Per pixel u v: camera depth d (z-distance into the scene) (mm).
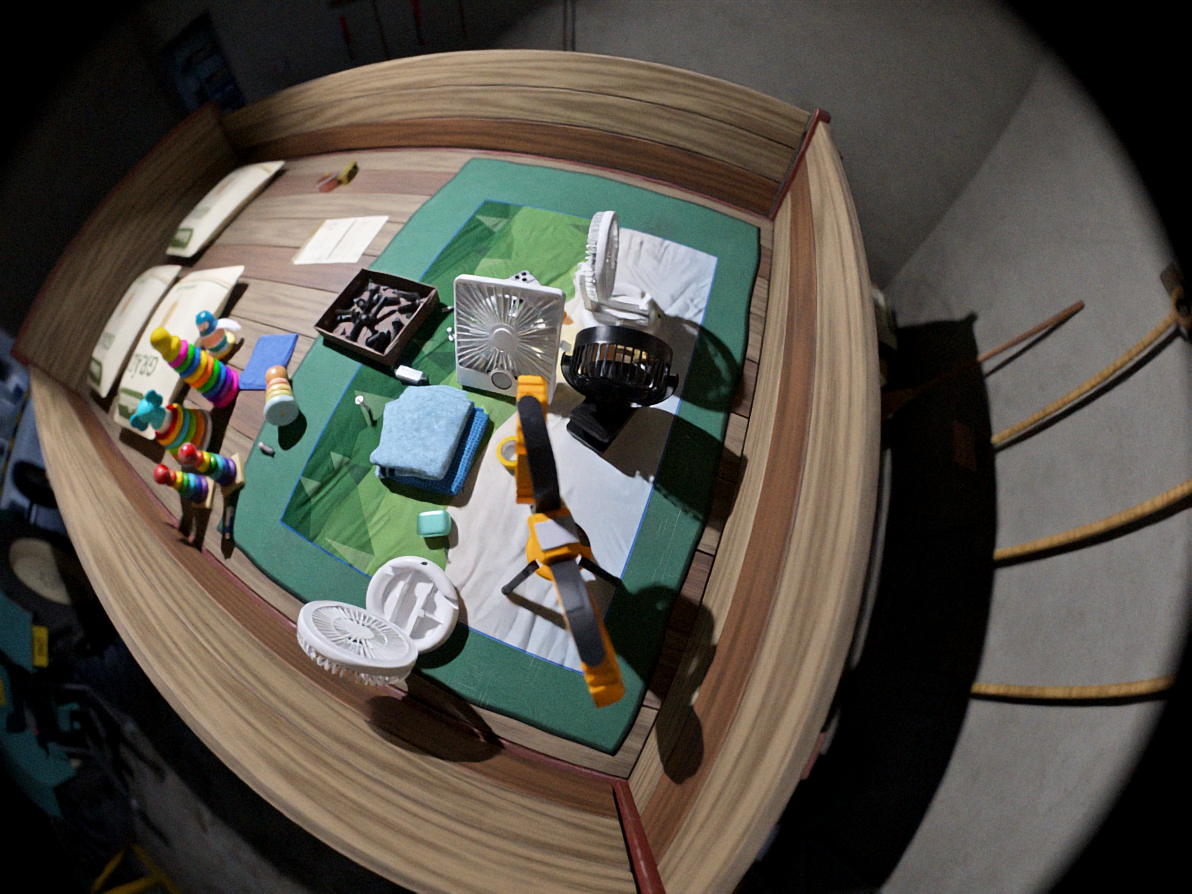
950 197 1050
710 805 291
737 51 1015
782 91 1119
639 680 616
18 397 1745
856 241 416
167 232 1020
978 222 899
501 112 916
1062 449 516
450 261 902
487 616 652
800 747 236
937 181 1032
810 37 759
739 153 811
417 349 818
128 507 529
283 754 276
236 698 312
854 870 578
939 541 999
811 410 471
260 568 667
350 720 431
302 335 853
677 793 368
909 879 354
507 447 746
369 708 496
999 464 823
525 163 1056
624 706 602
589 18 1068
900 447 1505
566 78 754
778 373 642
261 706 334
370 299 845
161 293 894
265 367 812
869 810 735
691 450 744
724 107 694
